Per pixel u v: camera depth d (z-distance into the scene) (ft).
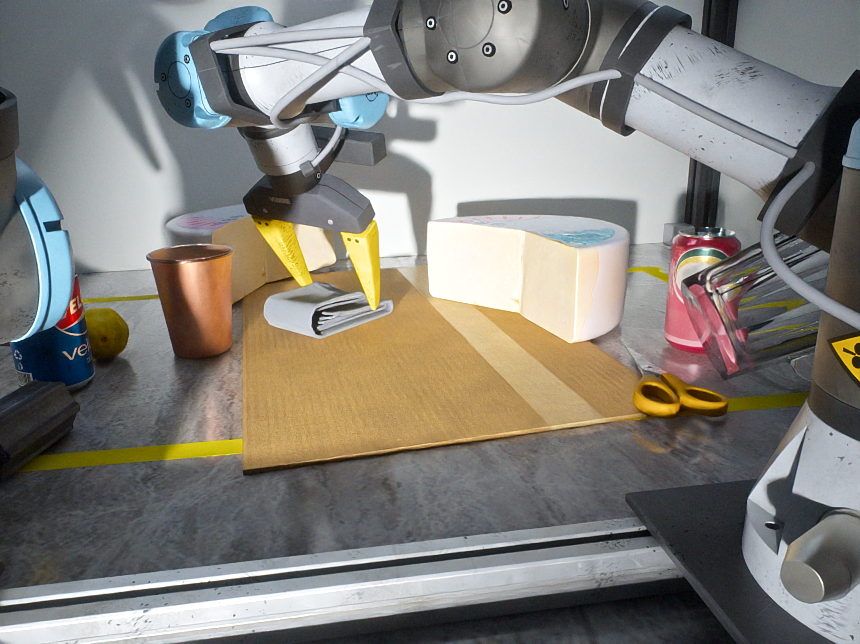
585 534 1.191
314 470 1.615
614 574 1.170
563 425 1.791
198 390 2.091
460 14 1.135
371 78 1.319
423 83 1.287
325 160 2.361
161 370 2.259
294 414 1.879
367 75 1.318
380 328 2.596
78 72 3.378
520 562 1.119
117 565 1.290
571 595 1.147
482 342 2.419
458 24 1.142
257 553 1.317
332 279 3.354
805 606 0.942
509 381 2.074
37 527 1.414
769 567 0.999
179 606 1.038
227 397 2.036
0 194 0.924
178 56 1.471
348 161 2.379
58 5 3.282
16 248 0.959
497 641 1.089
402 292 3.093
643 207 4.055
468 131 3.763
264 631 1.071
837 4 2.978
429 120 3.713
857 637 0.892
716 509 1.219
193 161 3.583
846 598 0.891
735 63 1.264
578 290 2.309
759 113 1.231
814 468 0.954
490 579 1.111
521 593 1.135
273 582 1.084
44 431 1.673
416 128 3.714
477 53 1.147
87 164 3.506
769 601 0.993
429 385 2.056
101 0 3.304
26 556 1.322
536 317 2.596
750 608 0.980
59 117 3.423
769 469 1.071
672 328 2.324
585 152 3.902
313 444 1.709
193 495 1.520
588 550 1.146
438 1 1.158
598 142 3.897
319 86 1.411
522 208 3.939
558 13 1.155
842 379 0.915
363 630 1.100
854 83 1.163
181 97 1.499
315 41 1.363
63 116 3.424
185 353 2.345
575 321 2.338
